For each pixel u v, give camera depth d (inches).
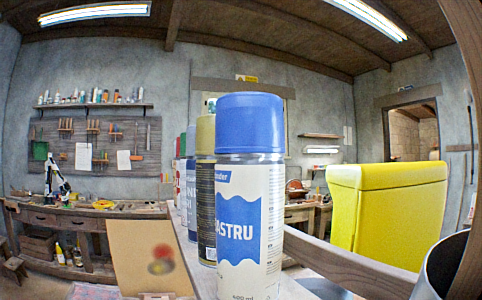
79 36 83.26
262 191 7.07
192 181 14.44
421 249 39.57
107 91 87.45
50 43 77.42
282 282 8.94
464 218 54.95
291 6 76.58
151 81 97.12
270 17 78.94
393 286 3.88
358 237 42.10
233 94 7.36
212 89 106.32
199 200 11.18
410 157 165.93
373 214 41.77
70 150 82.12
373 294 4.44
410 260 39.70
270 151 7.20
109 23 85.83
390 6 58.19
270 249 7.12
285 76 120.44
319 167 122.12
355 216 44.84
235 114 7.27
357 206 44.48
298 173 120.21
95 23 82.95
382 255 40.75
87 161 84.93
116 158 89.75
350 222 48.47
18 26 55.76
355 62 116.12
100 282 64.38
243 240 6.99
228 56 109.96
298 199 102.83
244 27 96.89
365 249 41.31
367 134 128.09
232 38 108.20
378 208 41.76
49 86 78.78
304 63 122.64
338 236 56.91
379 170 42.66
